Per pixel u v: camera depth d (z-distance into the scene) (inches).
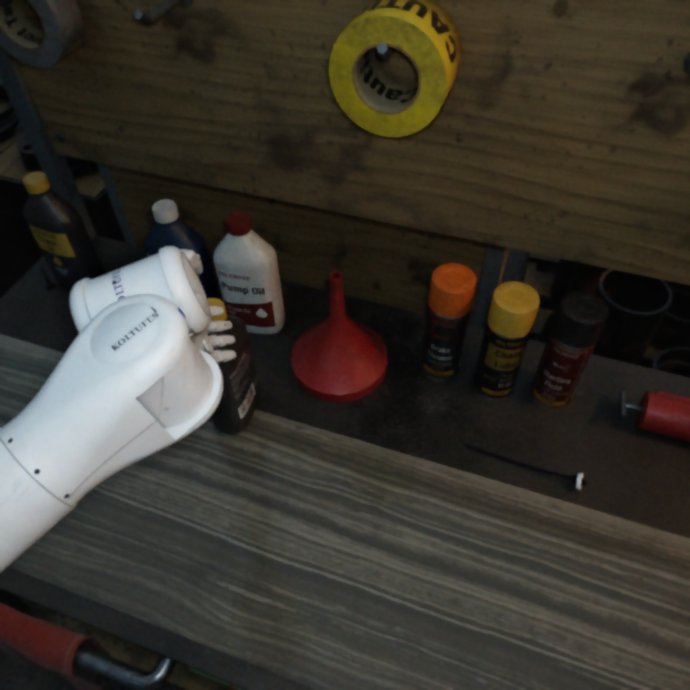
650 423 36.09
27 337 43.34
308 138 35.62
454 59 27.83
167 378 18.04
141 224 57.99
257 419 38.48
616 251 34.14
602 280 53.48
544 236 35.02
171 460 36.74
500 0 27.02
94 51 36.28
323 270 54.15
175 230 38.31
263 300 40.30
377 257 50.85
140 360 17.23
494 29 27.96
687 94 27.20
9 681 60.17
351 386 38.71
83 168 63.52
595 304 33.44
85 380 17.33
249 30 32.02
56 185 45.67
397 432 37.74
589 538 33.16
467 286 34.48
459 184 34.44
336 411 38.81
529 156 31.82
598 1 25.79
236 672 29.40
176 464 36.56
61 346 42.74
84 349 17.89
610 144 29.96
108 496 35.33
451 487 35.24
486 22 27.86
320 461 36.49
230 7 31.46
